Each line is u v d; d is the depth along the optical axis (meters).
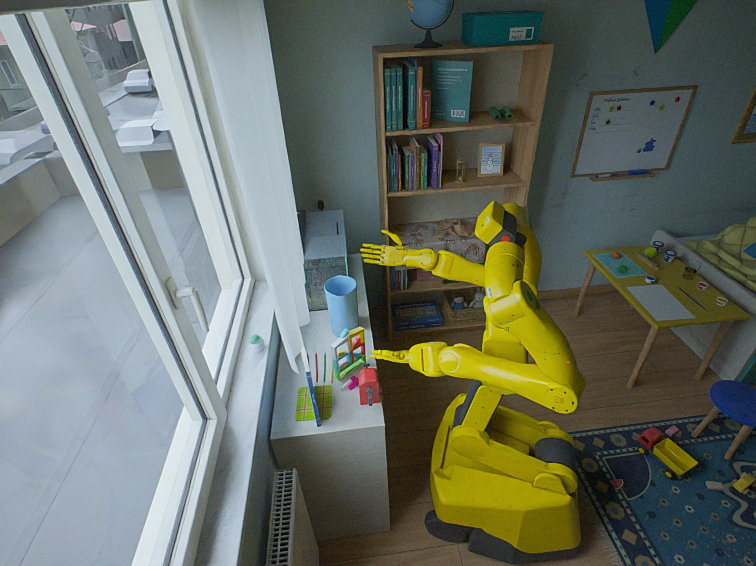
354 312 1.721
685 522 1.854
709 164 2.694
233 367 1.357
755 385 2.458
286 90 2.144
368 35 2.047
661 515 1.881
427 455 2.165
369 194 2.529
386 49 1.926
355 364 1.628
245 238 1.663
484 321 2.876
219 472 1.082
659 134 2.520
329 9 1.967
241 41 0.820
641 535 1.818
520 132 2.288
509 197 2.528
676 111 2.449
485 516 1.609
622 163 2.601
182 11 1.205
